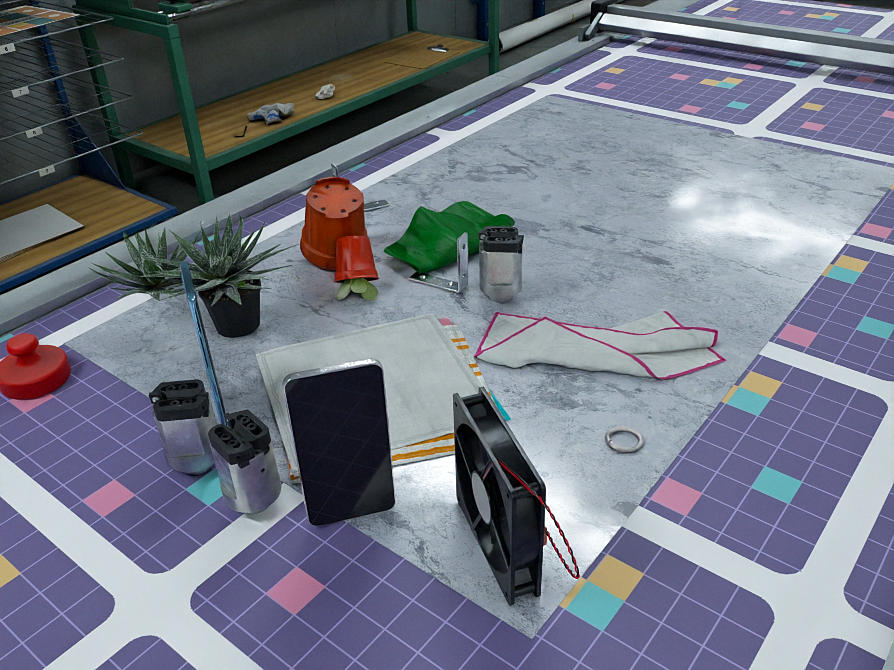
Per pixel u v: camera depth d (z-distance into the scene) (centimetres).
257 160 363.0
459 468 68.3
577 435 77.2
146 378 86.8
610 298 96.7
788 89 155.0
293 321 94.9
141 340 92.8
